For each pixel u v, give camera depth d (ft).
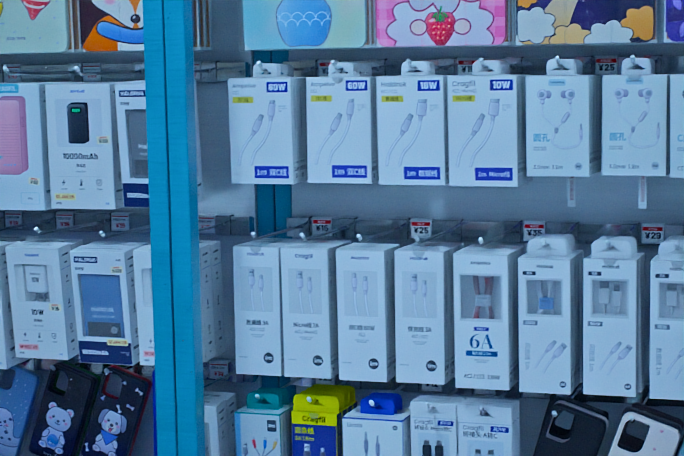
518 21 6.723
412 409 7.069
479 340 6.851
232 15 7.840
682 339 6.601
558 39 6.678
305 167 7.195
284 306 7.159
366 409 7.163
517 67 7.322
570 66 6.647
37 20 7.531
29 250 7.425
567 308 6.733
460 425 7.006
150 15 6.609
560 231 7.359
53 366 7.998
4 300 7.542
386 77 6.855
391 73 7.531
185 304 6.723
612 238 6.796
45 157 7.429
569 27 6.656
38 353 7.536
